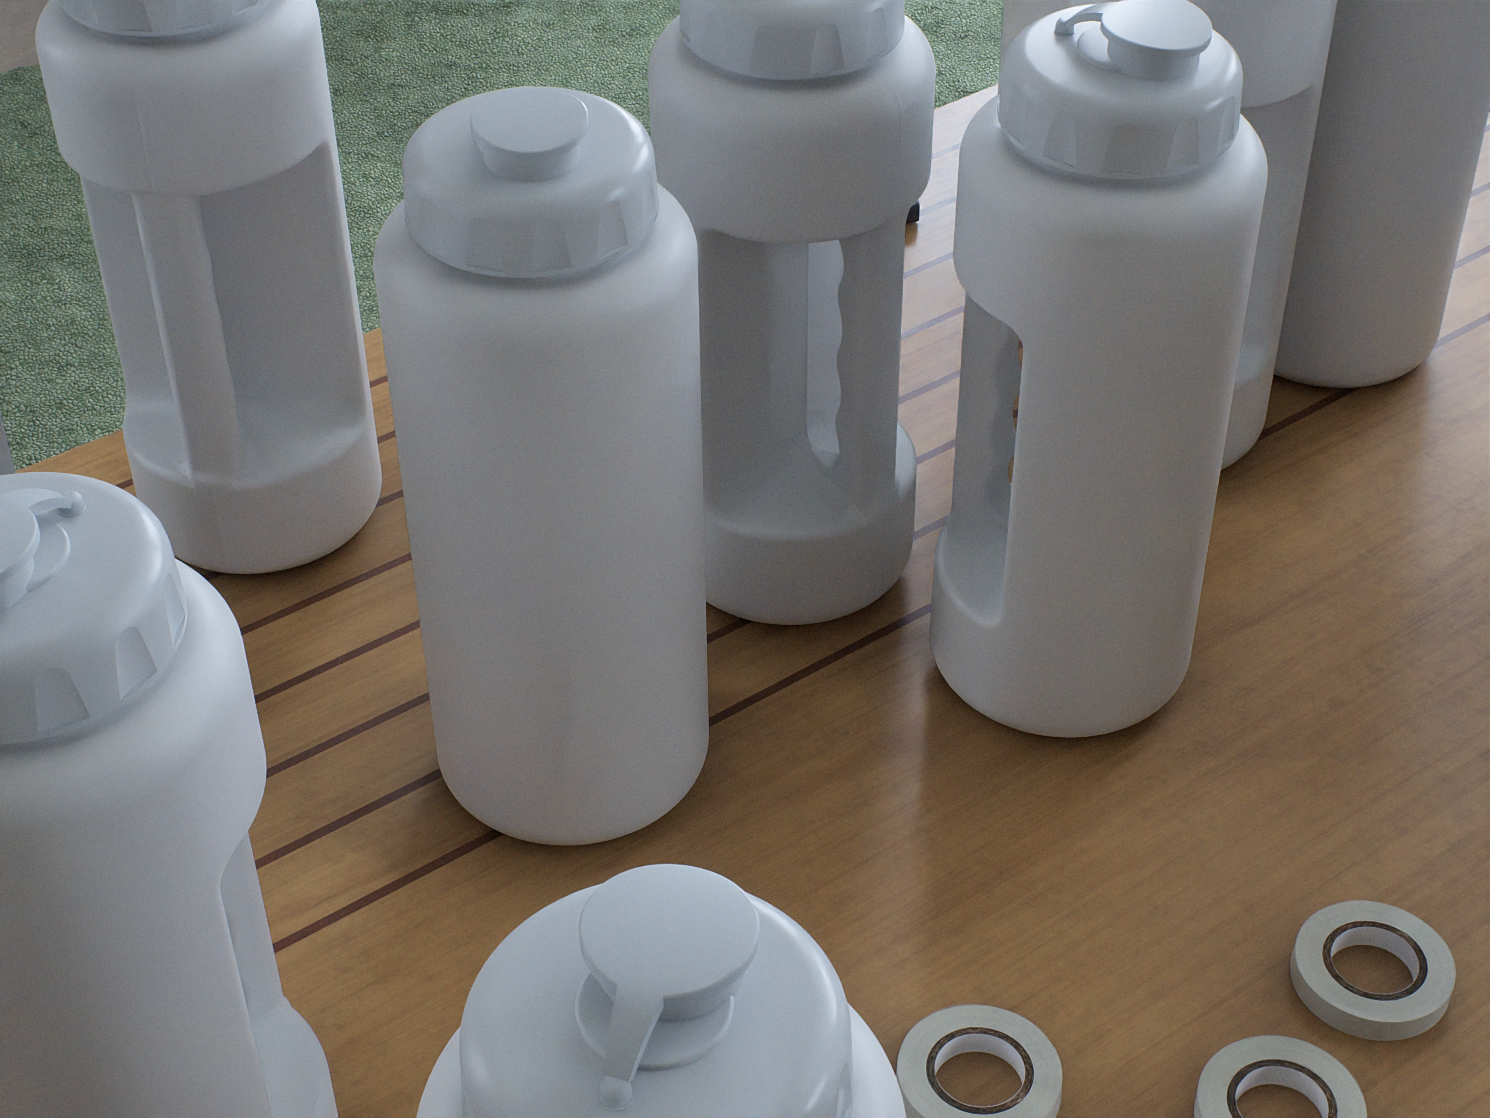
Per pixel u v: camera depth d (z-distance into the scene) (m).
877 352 0.751
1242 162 0.659
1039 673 0.752
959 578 0.766
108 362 1.572
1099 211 0.643
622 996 0.385
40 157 1.786
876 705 0.790
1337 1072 0.663
